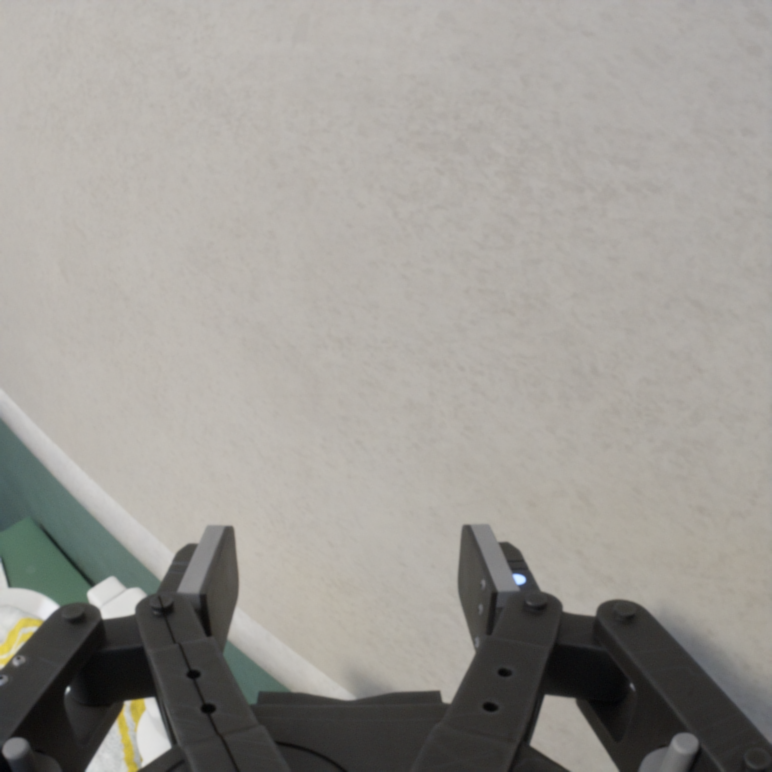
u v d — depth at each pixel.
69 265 0.374
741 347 0.149
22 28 0.308
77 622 0.111
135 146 0.279
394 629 0.306
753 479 0.161
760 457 0.157
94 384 0.416
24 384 0.529
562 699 0.251
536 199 0.171
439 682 0.302
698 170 0.136
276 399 0.288
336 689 0.370
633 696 0.118
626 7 0.125
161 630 0.111
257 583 0.377
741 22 0.107
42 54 0.303
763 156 0.122
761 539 0.165
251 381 0.295
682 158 0.137
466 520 0.244
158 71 0.246
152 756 0.277
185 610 0.119
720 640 0.188
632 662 0.102
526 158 0.167
